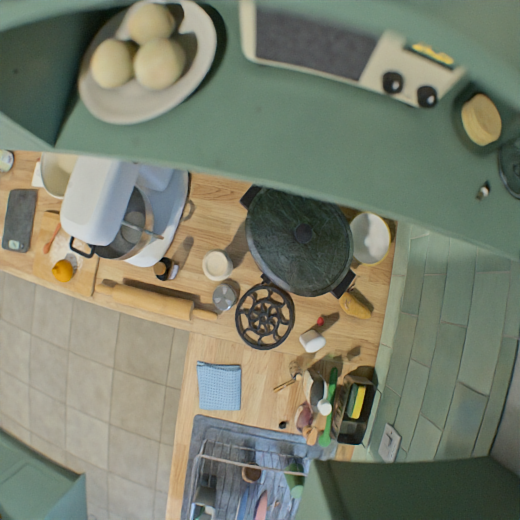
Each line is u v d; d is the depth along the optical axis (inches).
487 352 15.59
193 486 33.09
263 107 12.83
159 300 32.23
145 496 67.42
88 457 67.89
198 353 34.03
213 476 33.42
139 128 12.80
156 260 33.50
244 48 11.54
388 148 12.75
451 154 12.75
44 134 11.78
